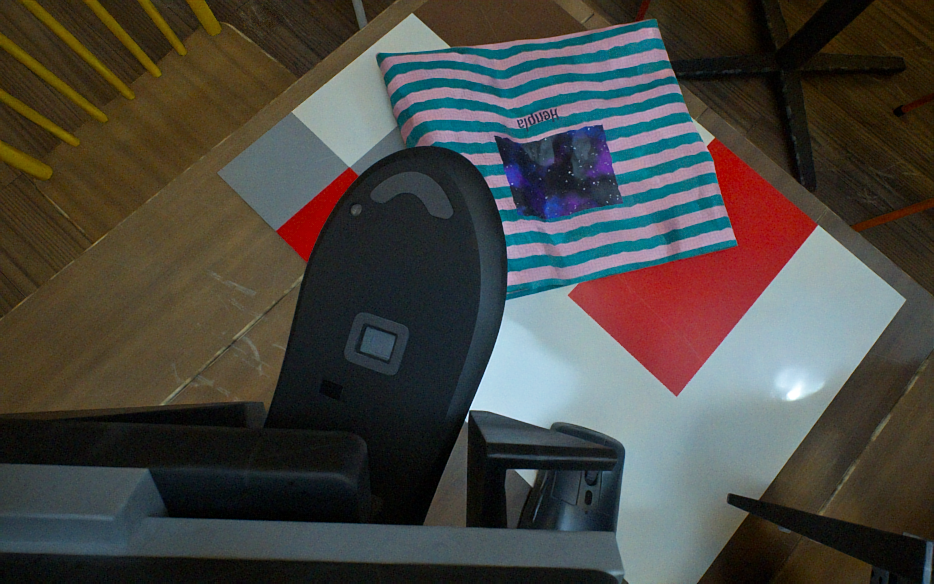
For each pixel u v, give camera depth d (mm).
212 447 61
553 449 70
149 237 389
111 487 56
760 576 363
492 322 141
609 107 424
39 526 53
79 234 1134
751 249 418
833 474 383
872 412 395
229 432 63
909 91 1363
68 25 1246
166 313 377
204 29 766
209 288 383
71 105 1200
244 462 60
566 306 397
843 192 1282
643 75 439
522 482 367
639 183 418
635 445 377
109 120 724
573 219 409
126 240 387
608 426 378
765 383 393
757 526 371
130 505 55
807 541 371
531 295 397
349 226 153
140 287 380
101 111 726
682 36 1355
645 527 364
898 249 1256
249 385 370
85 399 360
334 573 53
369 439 143
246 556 55
